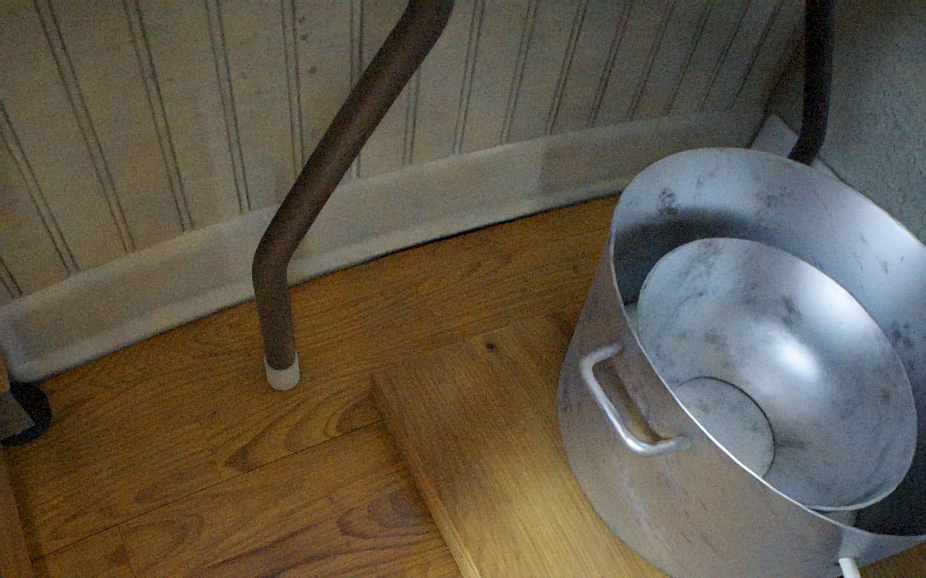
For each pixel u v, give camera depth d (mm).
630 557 473
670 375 506
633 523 443
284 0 356
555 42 452
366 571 511
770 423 501
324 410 556
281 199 518
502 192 598
